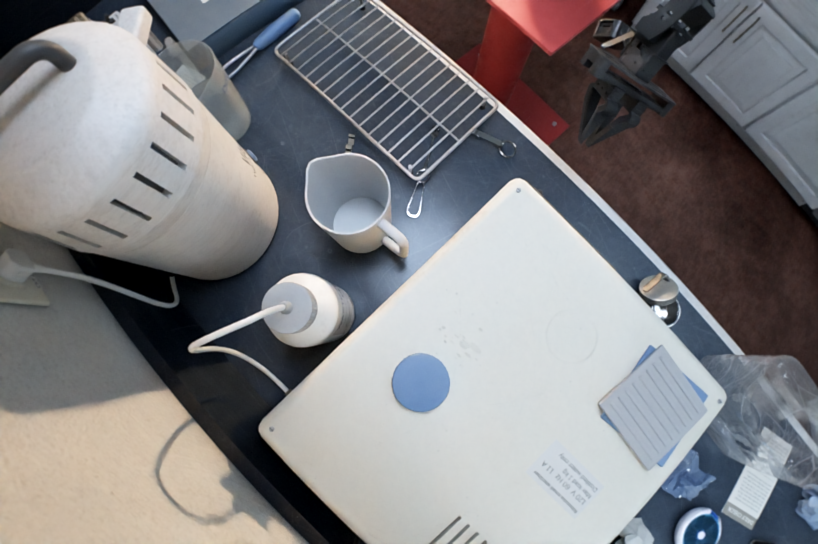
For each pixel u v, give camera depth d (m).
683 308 0.606
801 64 1.111
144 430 0.336
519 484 0.402
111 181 0.274
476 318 0.429
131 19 0.370
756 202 1.559
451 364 0.421
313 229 0.611
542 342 0.426
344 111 0.643
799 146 1.314
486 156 0.637
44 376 0.276
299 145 0.632
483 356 0.423
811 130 1.229
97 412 0.301
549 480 0.403
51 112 0.255
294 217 0.613
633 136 1.586
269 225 0.572
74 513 0.212
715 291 1.490
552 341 0.427
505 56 1.070
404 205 0.620
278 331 0.389
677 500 0.557
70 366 0.311
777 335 1.468
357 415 0.410
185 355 0.476
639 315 0.434
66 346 0.325
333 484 0.398
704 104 1.627
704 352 0.595
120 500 0.252
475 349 0.424
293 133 0.635
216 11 0.609
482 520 0.395
